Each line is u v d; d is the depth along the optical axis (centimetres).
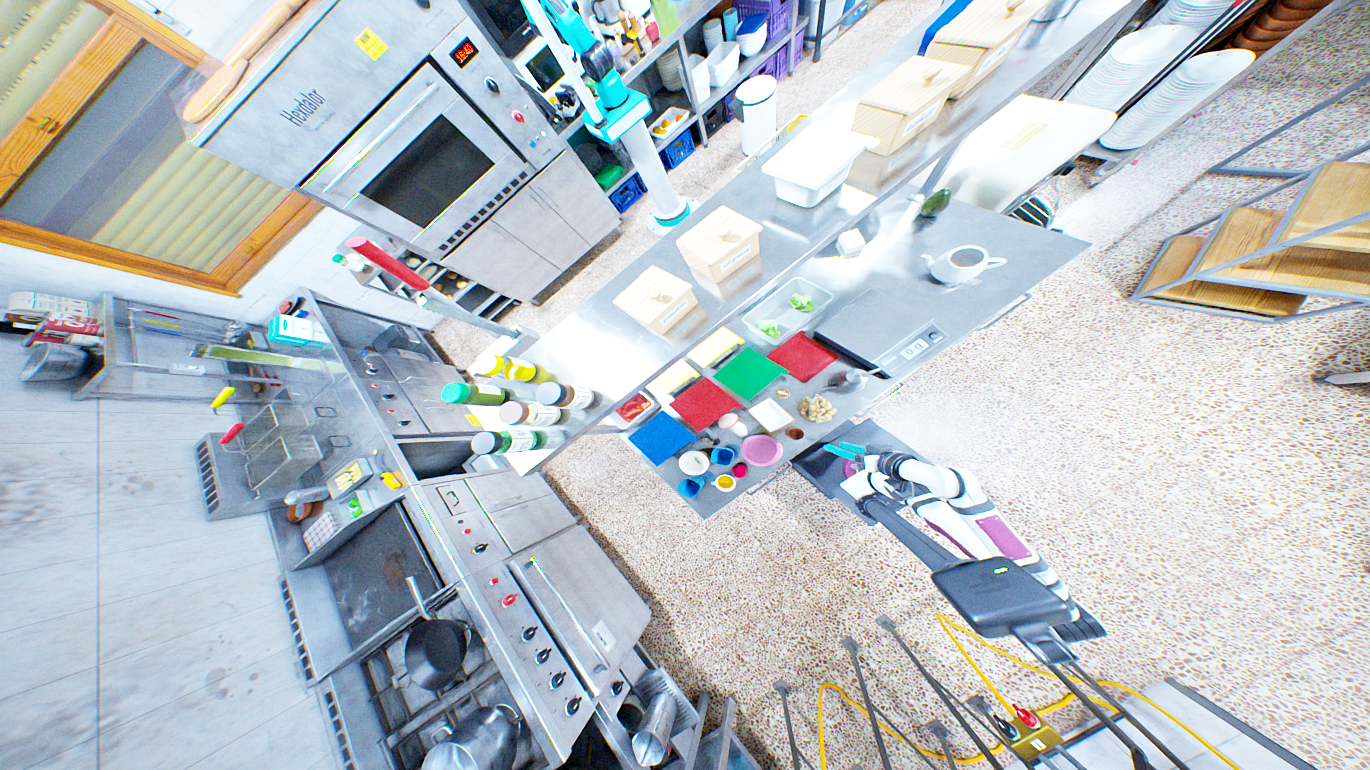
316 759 99.9
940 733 125.7
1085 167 162.5
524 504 167.8
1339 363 120.4
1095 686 108.0
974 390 153.2
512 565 132.0
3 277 141.3
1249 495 119.1
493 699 104.1
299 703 106.8
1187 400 130.3
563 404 49.5
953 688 130.2
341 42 102.4
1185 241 138.2
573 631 122.9
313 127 112.9
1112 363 140.3
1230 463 122.5
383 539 129.6
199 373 153.4
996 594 31.8
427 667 107.5
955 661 132.0
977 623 30.6
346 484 141.8
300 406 158.8
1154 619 118.6
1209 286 132.3
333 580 132.3
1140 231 149.0
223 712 96.7
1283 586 111.6
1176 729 103.2
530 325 253.2
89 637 93.4
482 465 207.6
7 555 96.3
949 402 155.1
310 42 99.2
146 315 176.8
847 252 97.3
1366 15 143.6
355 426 152.9
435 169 184.2
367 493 138.6
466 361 265.2
